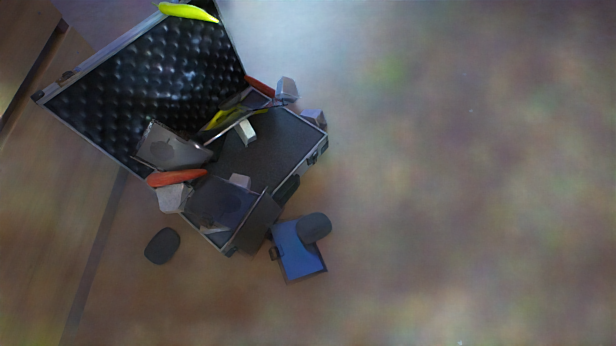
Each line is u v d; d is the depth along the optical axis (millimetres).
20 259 581
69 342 713
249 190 750
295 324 708
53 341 648
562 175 828
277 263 775
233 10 1263
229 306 736
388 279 738
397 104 979
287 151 847
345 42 1127
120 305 756
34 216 610
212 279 768
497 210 797
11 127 573
